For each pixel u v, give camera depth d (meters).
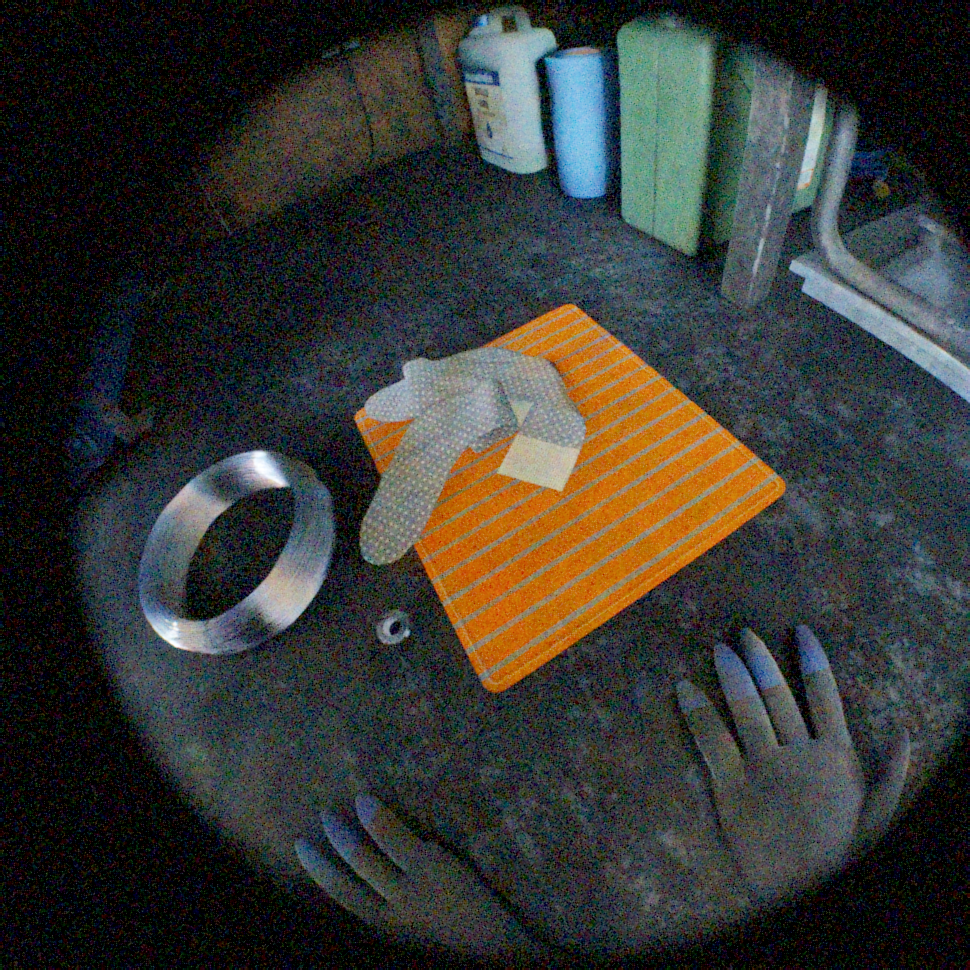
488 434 0.396
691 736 0.254
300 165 0.810
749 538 0.319
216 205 0.768
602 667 0.284
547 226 0.616
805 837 0.201
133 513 0.420
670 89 0.391
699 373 0.416
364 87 0.762
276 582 0.300
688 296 0.484
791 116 0.290
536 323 0.486
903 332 0.358
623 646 0.290
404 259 0.620
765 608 0.290
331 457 0.420
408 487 0.380
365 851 0.225
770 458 0.354
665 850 0.222
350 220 0.741
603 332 0.463
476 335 0.493
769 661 0.258
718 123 0.392
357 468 0.407
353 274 0.619
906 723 0.235
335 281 0.616
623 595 0.306
